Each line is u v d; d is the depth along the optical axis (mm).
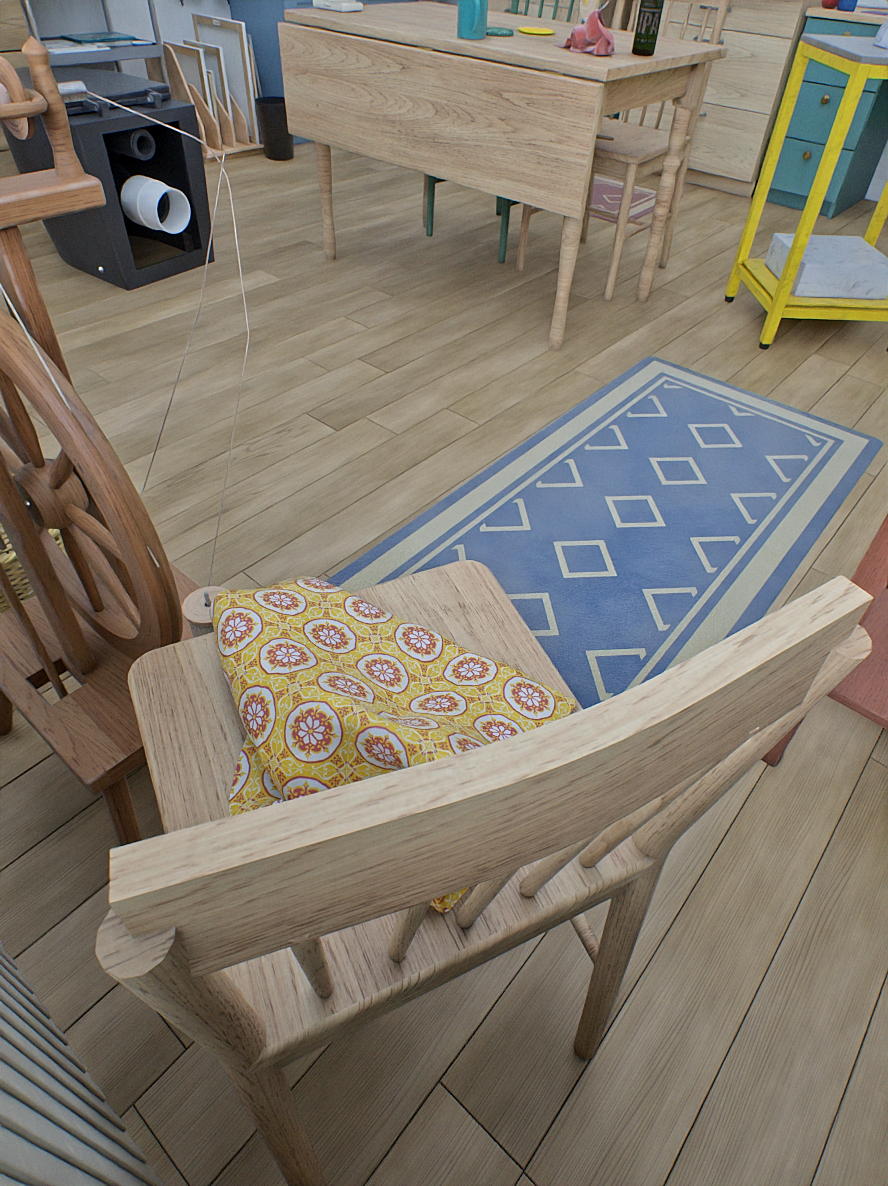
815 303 2244
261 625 651
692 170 3695
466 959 524
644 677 1300
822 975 951
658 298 2599
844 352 2342
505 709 650
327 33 2126
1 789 1089
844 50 1880
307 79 2261
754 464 1825
